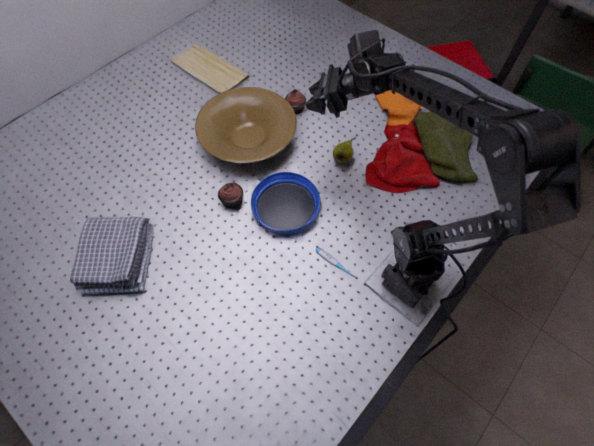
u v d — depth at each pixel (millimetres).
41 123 1213
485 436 1607
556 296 1894
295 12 1492
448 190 1119
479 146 532
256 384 868
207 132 1122
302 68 1347
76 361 885
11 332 913
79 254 940
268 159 1161
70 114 1232
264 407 846
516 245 2020
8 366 878
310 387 867
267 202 1086
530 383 1706
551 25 2873
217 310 945
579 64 2678
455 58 2221
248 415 839
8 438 1577
